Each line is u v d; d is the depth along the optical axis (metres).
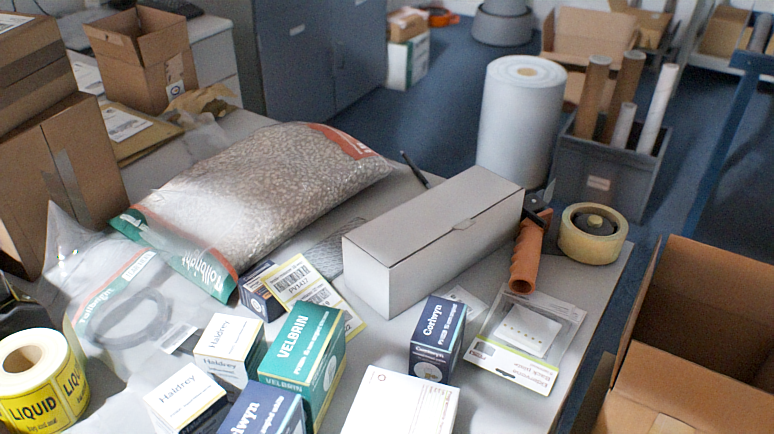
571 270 0.901
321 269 0.885
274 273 0.808
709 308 0.980
